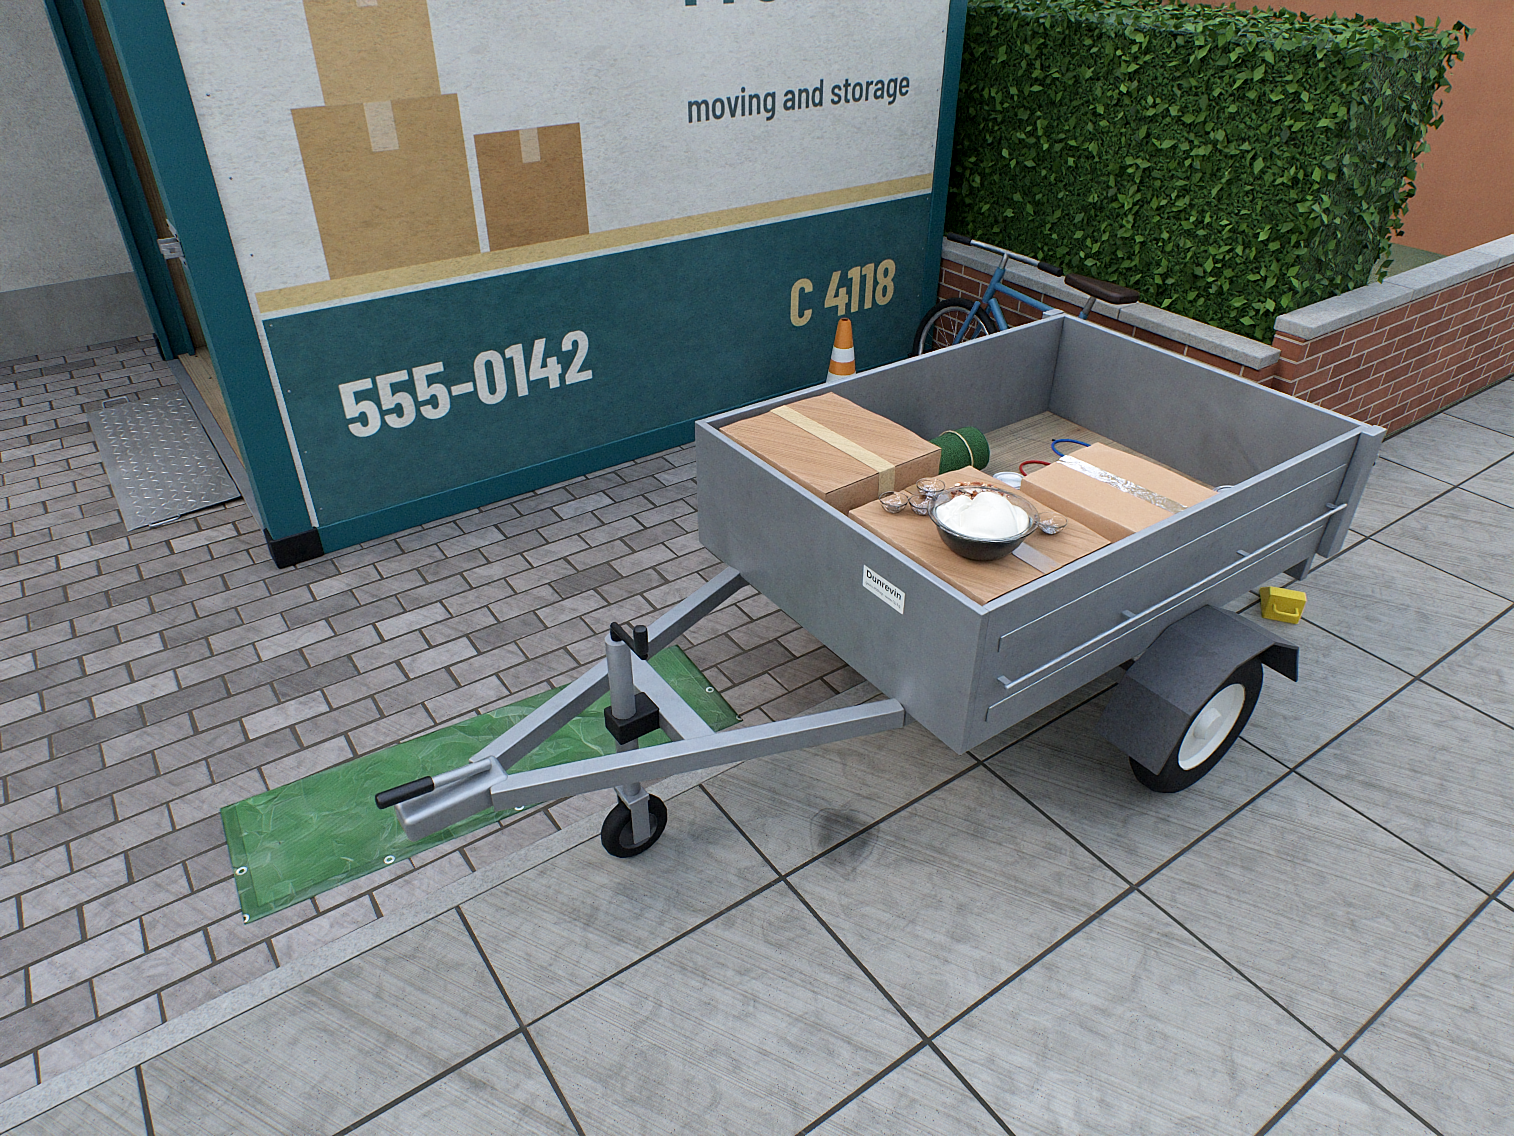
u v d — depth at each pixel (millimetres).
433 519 3425
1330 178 3054
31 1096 1792
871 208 3926
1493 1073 1840
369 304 2984
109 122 4057
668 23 3121
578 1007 1940
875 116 3737
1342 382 3546
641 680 2116
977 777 2451
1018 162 4002
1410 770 2476
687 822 2329
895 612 1972
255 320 2824
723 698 2683
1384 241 3489
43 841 2272
